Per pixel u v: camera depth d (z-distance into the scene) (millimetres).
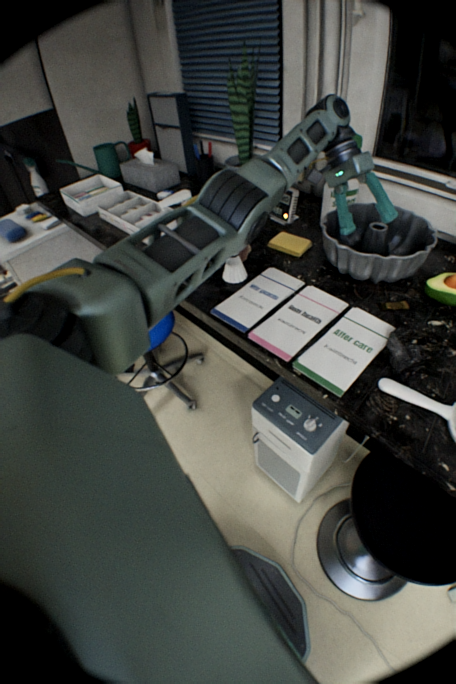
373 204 797
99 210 1037
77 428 123
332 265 784
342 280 741
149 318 314
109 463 119
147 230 348
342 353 588
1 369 135
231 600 99
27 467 103
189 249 359
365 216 812
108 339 272
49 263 1500
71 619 73
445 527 754
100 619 74
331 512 1298
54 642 67
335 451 1282
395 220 791
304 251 826
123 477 117
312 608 1078
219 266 435
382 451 890
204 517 126
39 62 1032
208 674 74
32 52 985
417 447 460
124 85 1296
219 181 410
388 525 774
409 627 989
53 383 136
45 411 122
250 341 629
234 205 408
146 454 134
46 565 82
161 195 1111
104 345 274
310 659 960
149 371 1722
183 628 83
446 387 525
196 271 372
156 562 96
